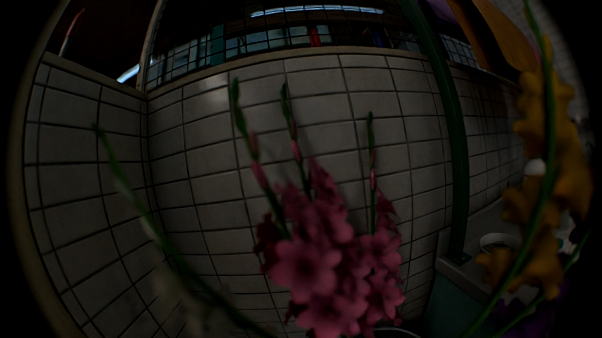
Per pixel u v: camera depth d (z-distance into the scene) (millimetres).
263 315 281
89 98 106
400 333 194
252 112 254
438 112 264
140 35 1198
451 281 205
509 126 274
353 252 184
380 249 200
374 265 182
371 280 189
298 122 258
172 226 262
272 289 276
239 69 248
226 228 265
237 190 262
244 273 272
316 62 251
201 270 270
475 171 276
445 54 343
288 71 251
